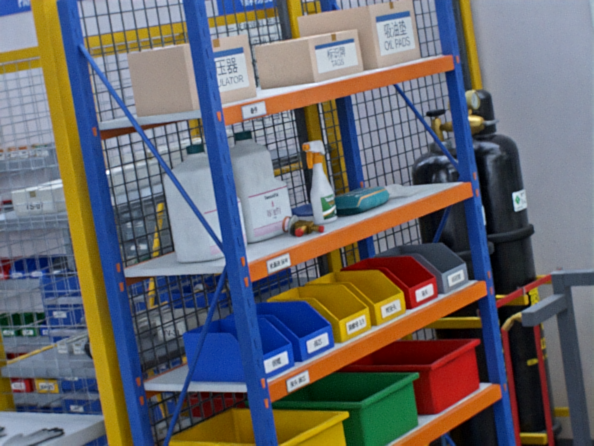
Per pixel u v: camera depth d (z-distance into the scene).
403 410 4.333
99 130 3.959
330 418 4.112
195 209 3.780
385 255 4.651
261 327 3.986
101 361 4.054
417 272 4.555
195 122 5.421
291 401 4.297
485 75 5.722
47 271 6.888
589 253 5.616
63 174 4.002
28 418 4.454
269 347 3.983
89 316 4.047
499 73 5.687
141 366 4.333
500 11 5.634
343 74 4.305
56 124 3.982
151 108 3.863
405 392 4.347
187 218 3.897
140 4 6.622
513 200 5.235
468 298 4.590
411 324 4.329
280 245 3.973
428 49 5.478
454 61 4.595
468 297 4.590
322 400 4.586
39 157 6.813
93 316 4.039
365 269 4.480
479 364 5.043
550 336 5.776
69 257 6.758
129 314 4.000
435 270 4.562
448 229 4.988
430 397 4.475
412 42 4.604
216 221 3.906
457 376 4.580
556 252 5.694
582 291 5.662
